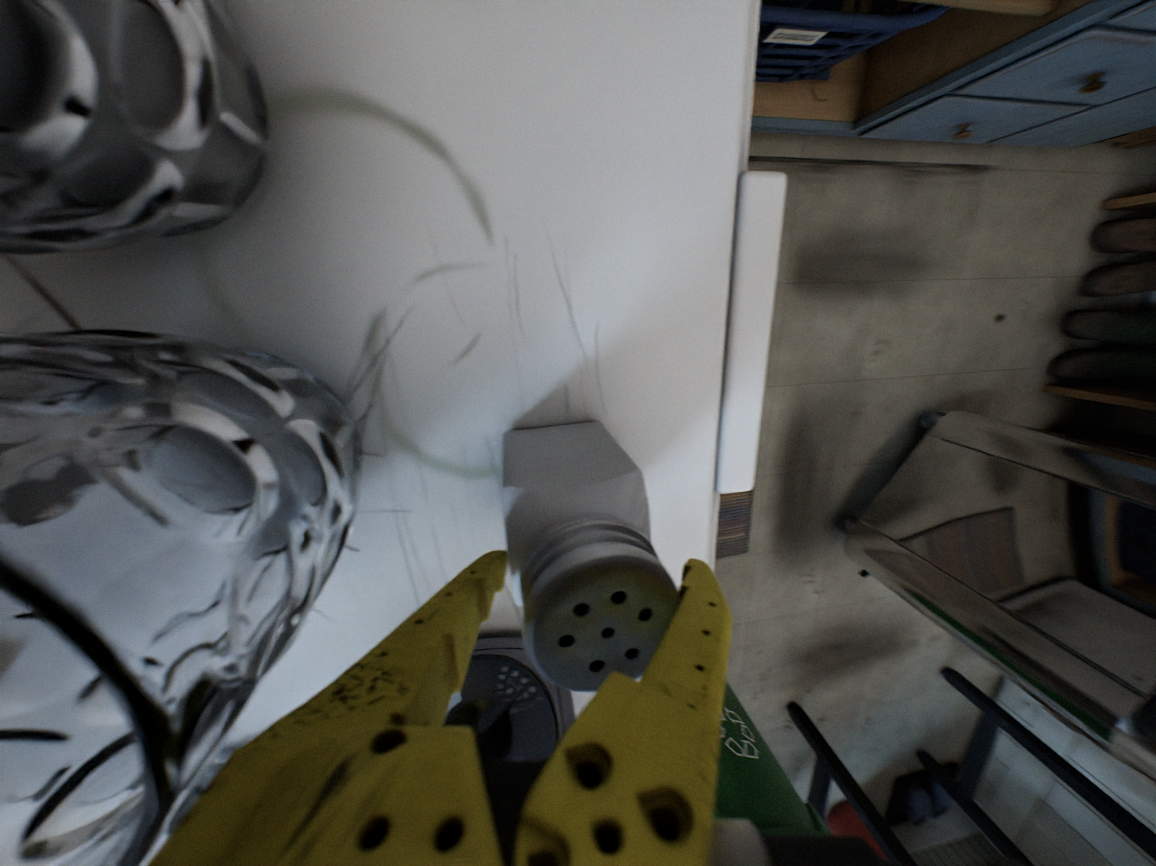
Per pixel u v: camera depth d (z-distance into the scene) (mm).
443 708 87
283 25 126
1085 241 1335
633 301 172
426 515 182
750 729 1141
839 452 1389
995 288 1320
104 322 139
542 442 158
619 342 176
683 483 204
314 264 146
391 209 146
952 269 1268
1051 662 855
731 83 156
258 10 124
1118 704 765
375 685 75
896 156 1129
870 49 906
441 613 94
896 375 1343
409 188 145
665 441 195
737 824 56
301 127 134
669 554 215
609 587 93
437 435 172
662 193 162
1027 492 1022
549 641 94
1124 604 815
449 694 91
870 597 1631
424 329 159
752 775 986
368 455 169
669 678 77
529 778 55
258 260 142
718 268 175
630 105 151
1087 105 847
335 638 191
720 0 147
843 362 1288
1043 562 937
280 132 134
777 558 1473
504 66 140
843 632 1660
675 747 53
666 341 180
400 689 74
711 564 243
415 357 162
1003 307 1348
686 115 156
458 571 193
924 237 1217
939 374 1376
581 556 94
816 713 1779
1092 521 906
